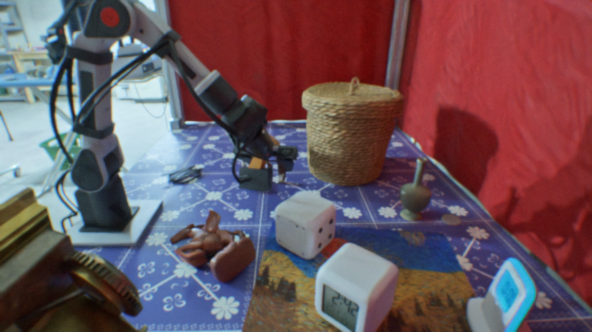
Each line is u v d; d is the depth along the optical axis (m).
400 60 1.149
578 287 0.466
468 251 0.562
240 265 0.509
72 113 0.509
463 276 0.506
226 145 1.045
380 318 0.405
